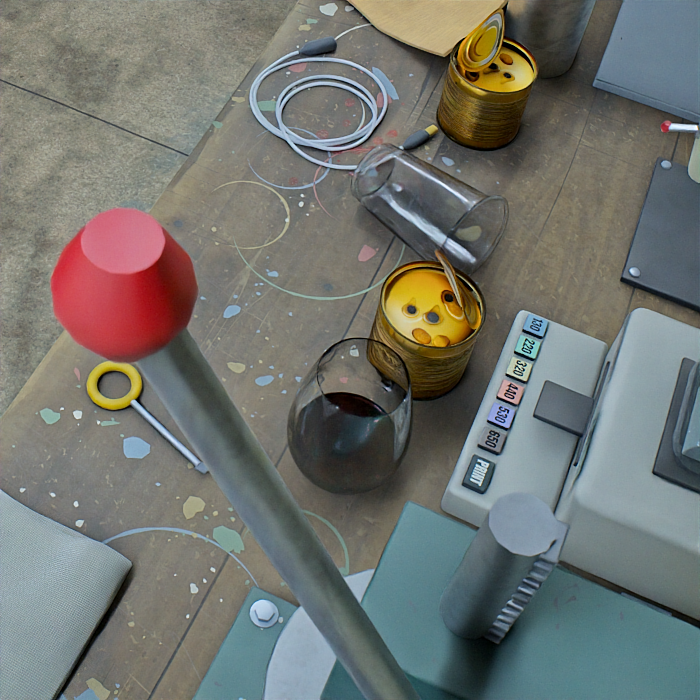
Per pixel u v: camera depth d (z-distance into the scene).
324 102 1.172
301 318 0.984
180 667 0.774
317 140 1.127
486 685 0.409
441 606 0.430
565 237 1.040
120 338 0.267
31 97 2.457
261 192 1.088
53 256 2.151
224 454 0.301
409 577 0.442
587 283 1.002
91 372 0.941
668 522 0.732
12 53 2.558
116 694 0.761
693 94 1.120
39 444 0.903
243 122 1.154
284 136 1.131
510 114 1.085
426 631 0.426
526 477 0.829
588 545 0.780
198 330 0.978
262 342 0.968
